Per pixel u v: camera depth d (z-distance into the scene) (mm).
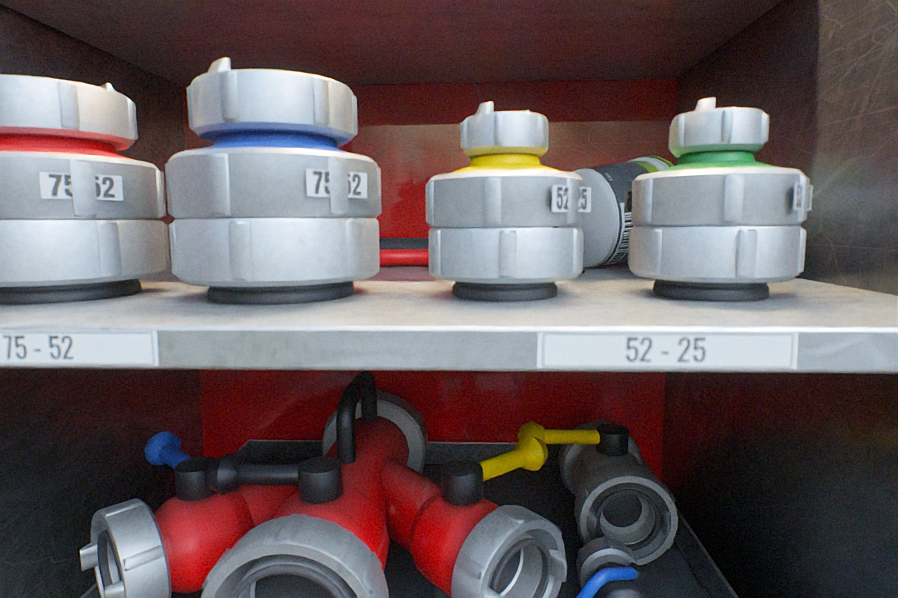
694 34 559
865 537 374
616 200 514
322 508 432
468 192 312
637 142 748
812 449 434
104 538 449
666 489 553
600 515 548
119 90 636
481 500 467
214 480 438
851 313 279
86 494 582
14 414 493
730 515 577
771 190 300
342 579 381
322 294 334
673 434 748
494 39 570
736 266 305
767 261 305
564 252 320
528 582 446
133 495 661
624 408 792
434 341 253
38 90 319
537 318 271
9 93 314
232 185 298
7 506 485
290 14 498
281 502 508
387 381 804
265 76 305
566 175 317
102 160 331
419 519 466
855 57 384
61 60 548
